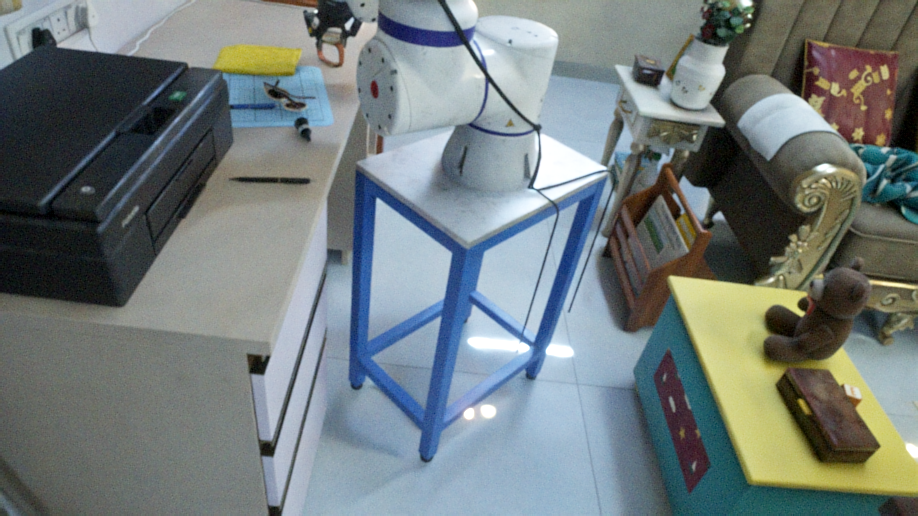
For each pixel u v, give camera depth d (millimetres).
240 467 867
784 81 2082
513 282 2009
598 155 2848
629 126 2099
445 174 1160
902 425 1709
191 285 750
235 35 1462
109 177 665
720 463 1179
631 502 1409
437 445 1402
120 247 669
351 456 1414
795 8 1922
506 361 1720
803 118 1680
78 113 763
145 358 719
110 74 865
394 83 892
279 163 1009
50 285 675
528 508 1365
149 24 1464
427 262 2035
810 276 1735
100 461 873
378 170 1140
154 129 761
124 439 833
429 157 1206
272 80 1268
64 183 644
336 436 1452
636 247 1874
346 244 1902
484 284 1981
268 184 954
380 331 1751
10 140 692
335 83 1303
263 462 858
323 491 1334
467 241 995
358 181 1172
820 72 1960
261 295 752
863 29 1996
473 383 1640
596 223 2367
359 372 1524
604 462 1489
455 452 1459
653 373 1552
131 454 857
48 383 758
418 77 903
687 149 2029
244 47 1386
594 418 1596
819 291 1206
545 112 3173
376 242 2087
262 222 873
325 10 1234
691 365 1351
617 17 3415
